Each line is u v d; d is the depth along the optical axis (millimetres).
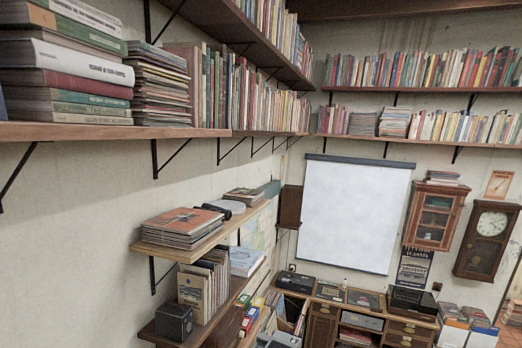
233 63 1226
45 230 788
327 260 3570
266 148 2540
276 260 3698
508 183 2770
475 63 2454
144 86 765
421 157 2943
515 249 2911
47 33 525
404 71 2632
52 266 824
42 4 505
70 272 883
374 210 3216
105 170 944
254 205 1730
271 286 3488
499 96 2611
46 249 799
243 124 1424
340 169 3207
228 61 1170
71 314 911
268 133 1698
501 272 3011
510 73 2396
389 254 3297
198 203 1562
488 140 2558
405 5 2137
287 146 3232
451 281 3195
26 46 512
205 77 1013
